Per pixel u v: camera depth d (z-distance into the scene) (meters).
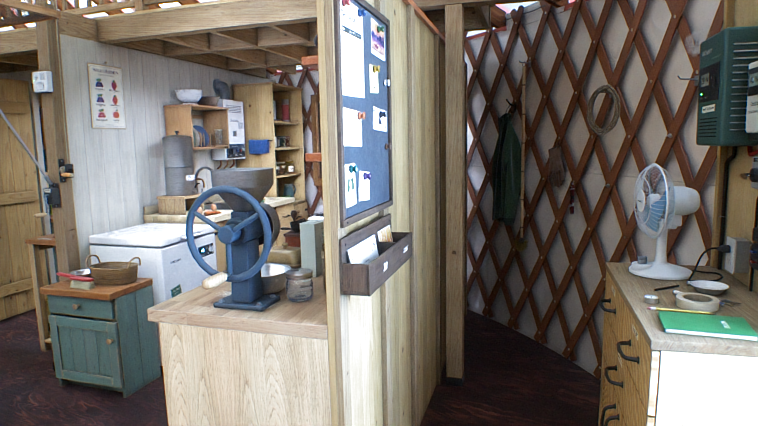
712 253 1.904
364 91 1.514
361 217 1.480
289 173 5.396
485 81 3.883
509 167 3.465
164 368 1.579
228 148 4.563
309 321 1.433
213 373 1.527
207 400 1.548
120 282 2.891
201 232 3.374
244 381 1.499
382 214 1.770
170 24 3.161
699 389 1.219
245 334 1.475
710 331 1.245
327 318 1.392
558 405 2.682
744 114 1.566
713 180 2.094
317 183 5.577
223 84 4.590
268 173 1.550
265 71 5.439
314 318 1.457
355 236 1.457
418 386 2.375
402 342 2.141
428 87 2.572
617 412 1.685
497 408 2.673
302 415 1.457
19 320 4.174
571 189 3.063
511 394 2.818
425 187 2.542
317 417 1.443
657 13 2.387
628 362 1.530
